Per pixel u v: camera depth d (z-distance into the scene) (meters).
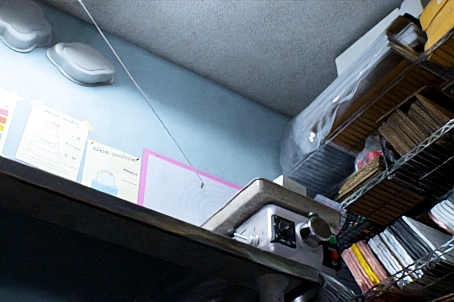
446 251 1.756
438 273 1.905
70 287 1.389
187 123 2.691
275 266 1.252
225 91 2.973
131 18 2.693
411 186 2.236
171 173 2.462
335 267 1.843
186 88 2.824
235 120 2.887
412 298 2.024
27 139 2.177
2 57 2.331
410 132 2.141
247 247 1.240
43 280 1.367
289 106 3.081
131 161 2.386
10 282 1.375
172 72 2.834
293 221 1.854
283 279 1.289
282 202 1.895
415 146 2.085
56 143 2.238
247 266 1.262
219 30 2.737
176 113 2.689
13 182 1.064
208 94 2.887
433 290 1.987
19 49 2.392
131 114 2.534
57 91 2.385
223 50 2.821
